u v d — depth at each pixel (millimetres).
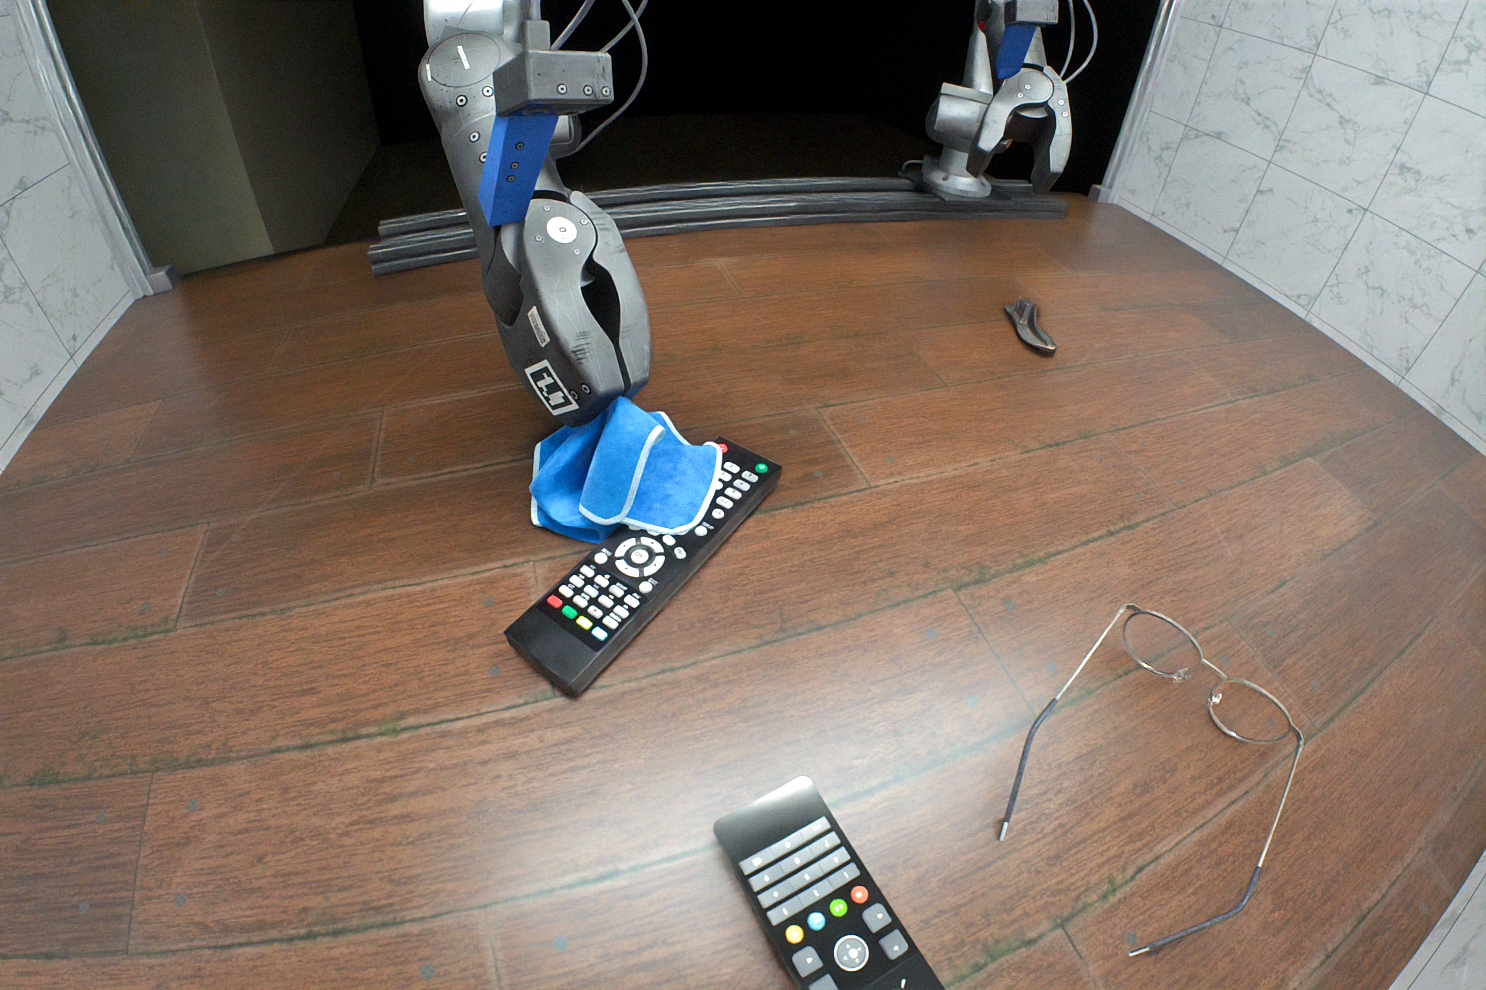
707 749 286
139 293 602
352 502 387
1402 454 510
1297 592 367
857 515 406
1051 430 488
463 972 202
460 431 446
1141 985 201
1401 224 577
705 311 593
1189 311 703
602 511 352
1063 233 861
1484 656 318
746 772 279
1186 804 262
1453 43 444
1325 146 646
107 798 222
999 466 450
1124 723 298
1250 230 797
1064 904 231
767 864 232
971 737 294
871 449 456
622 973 209
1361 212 625
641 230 715
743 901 234
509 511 391
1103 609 356
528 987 201
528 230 319
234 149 1708
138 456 403
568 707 297
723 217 743
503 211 318
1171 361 597
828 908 220
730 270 663
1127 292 721
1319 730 287
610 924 224
